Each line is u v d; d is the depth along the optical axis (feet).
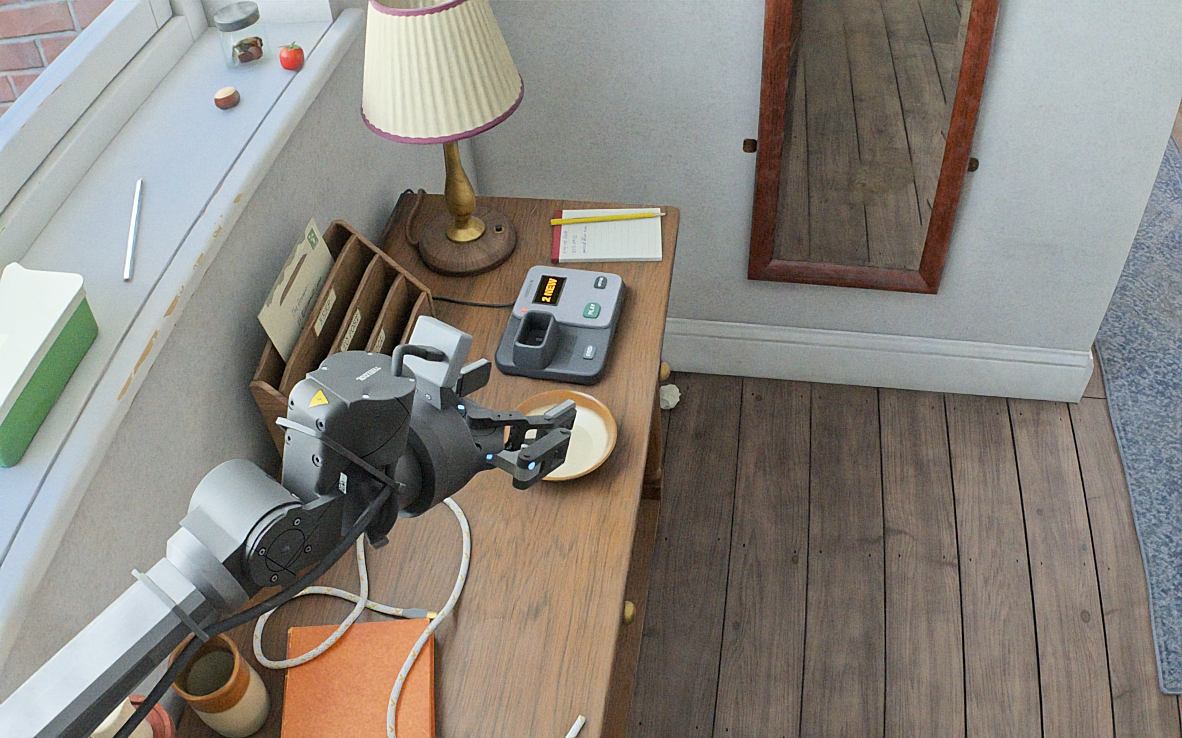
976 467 6.575
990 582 5.947
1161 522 6.073
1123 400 6.845
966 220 5.965
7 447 2.304
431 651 3.086
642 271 4.266
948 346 6.759
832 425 6.928
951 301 6.488
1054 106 5.219
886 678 5.575
